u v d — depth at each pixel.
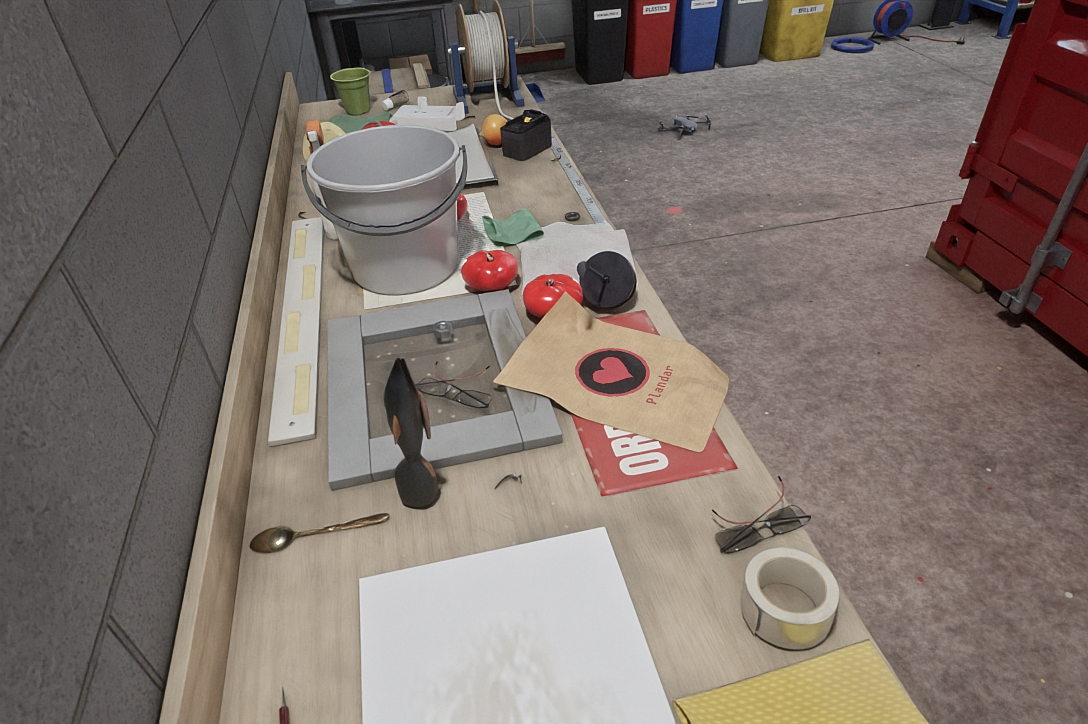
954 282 2.868
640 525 0.929
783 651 0.788
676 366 1.168
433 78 3.842
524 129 1.801
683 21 4.761
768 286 2.911
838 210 3.371
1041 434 2.212
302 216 1.654
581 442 1.048
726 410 1.086
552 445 1.048
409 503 0.960
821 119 4.233
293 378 1.178
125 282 0.769
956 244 2.904
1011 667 1.657
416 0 3.279
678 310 2.814
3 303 0.543
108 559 0.630
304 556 0.917
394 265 1.320
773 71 4.932
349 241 1.309
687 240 3.227
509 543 0.917
